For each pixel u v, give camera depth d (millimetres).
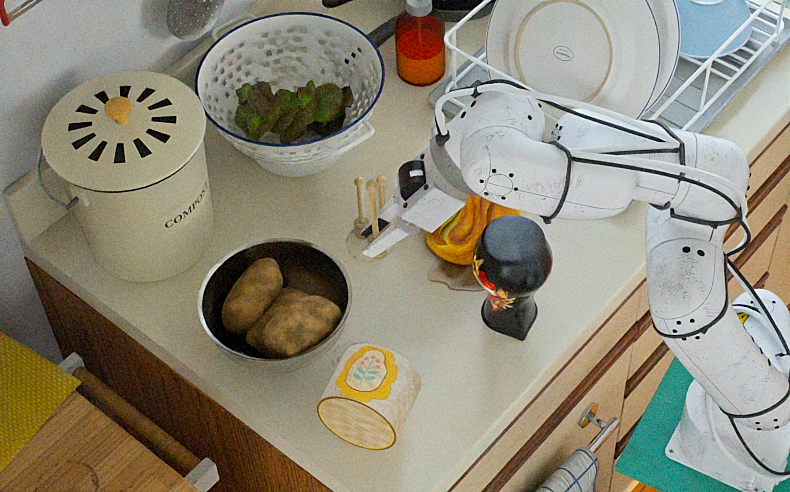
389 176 1931
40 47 1734
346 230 1873
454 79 1999
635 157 1380
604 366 1967
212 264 1843
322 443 1668
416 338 1759
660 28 1843
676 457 1790
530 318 1755
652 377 2224
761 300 1503
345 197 1910
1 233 1850
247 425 1730
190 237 1796
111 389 1867
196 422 1853
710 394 1512
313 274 1789
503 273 1650
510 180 1338
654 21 1812
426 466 1644
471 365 1731
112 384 2008
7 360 1790
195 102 1740
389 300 1798
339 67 2070
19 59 1716
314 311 1692
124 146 1685
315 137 1949
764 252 2390
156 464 1696
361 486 1630
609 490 2383
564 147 1335
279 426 1684
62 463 1701
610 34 1828
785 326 1584
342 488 1643
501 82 1385
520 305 1718
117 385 1994
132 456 1704
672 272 1421
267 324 1682
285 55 1991
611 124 1376
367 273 1826
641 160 1315
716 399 1515
